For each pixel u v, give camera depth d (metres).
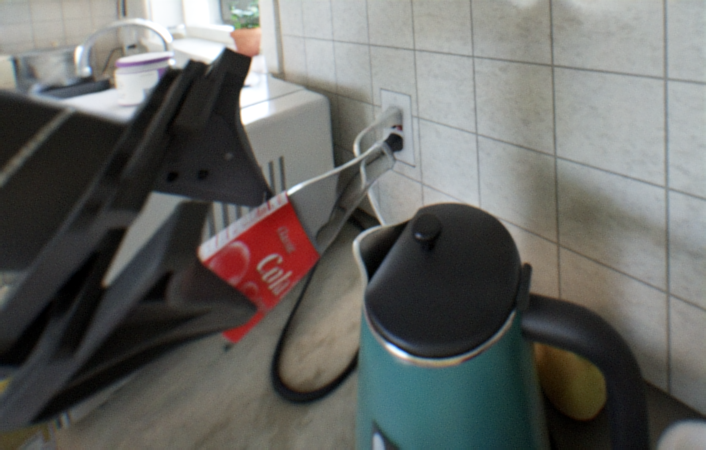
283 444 0.285
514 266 0.218
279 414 0.305
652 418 0.290
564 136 0.347
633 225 0.313
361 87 0.555
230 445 0.286
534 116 0.366
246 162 0.197
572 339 0.188
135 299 0.098
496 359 0.181
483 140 0.411
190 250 0.102
